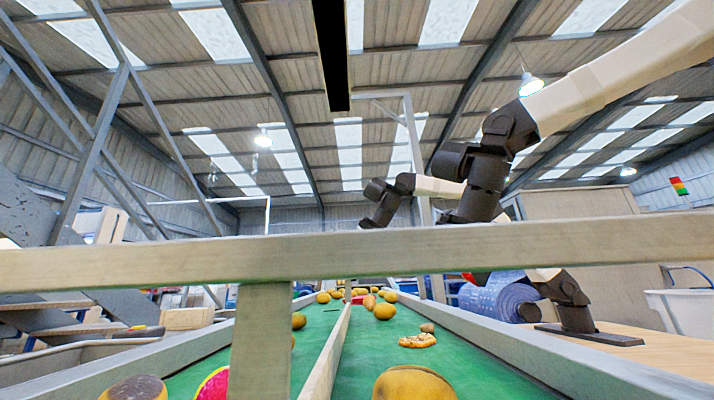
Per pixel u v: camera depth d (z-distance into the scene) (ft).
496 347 1.358
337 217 48.063
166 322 2.071
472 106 25.941
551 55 20.369
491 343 1.408
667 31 0.874
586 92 1.002
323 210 48.814
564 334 1.882
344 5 2.589
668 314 4.610
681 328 4.471
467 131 29.785
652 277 5.874
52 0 14.269
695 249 0.368
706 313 4.876
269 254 0.396
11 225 3.288
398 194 2.376
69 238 3.944
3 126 16.805
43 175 18.835
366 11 15.799
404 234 0.397
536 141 1.220
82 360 1.481
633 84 0.952
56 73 19.310
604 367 0.780
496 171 1.186
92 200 21.868
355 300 4.605
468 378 1.124
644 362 1.287
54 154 19.608
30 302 5.074
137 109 24.463
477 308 6.942
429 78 22.395
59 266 0.405
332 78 3.518
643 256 0.368
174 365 1.367
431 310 2.567
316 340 1.981
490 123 1.203
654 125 30.053
